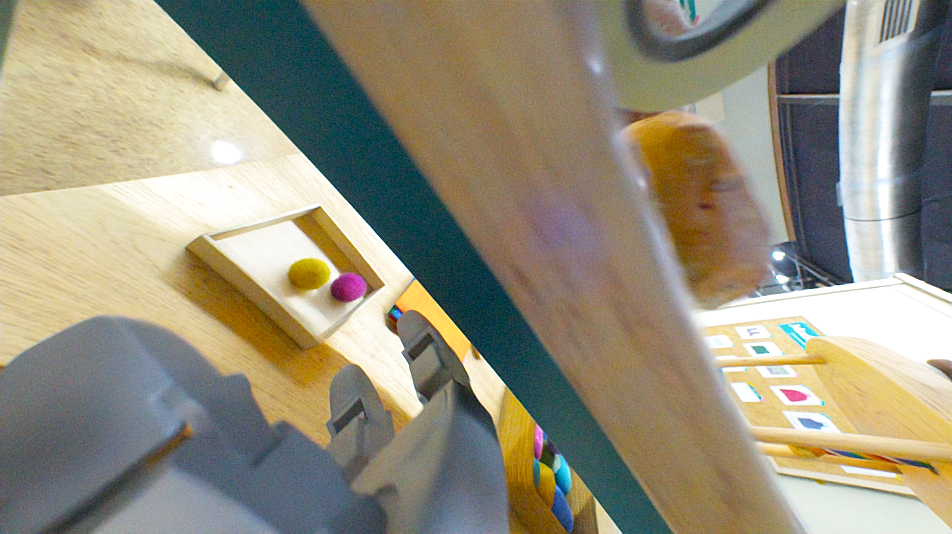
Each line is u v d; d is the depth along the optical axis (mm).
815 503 1929
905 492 1856
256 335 482
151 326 83
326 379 540
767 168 1805
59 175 593
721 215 82
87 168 617
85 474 67
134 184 451
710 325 2951
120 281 407
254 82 121
